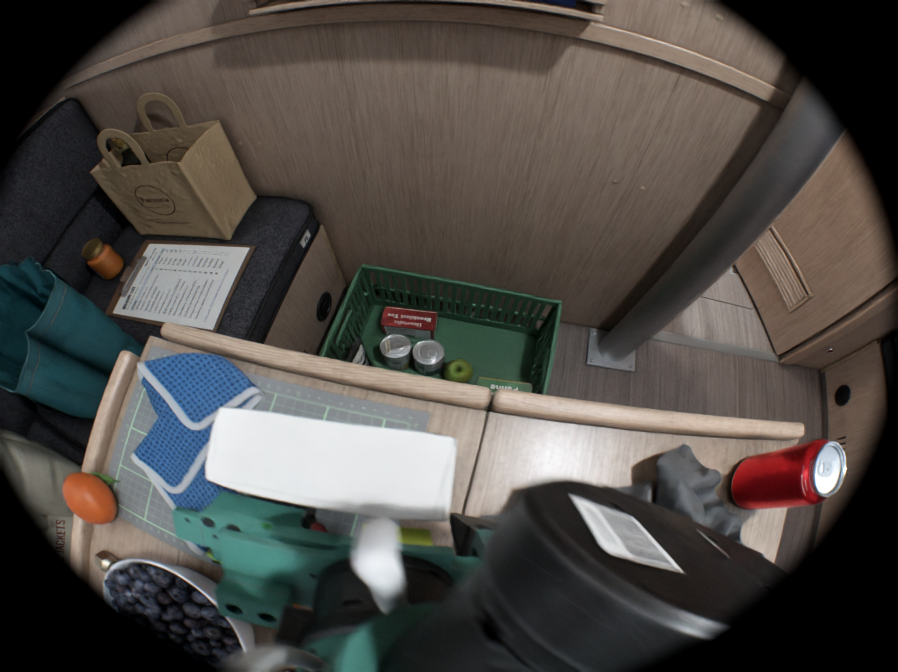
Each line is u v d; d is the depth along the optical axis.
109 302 0.704
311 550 0.135
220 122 0.641
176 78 0.520
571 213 0.741
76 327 0.372
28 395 0.299
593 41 0.380
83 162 0.630
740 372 1.089
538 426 0.339
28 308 0.534
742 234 0.515
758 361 1.105
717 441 0.322
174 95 0.563
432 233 0.901
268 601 0.113
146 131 0.663
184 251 0.760
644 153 0.553
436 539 0.291
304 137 0.670
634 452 0.324
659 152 0.540
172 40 0.420
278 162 0.747
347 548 0.132
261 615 0.111
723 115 0.422
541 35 0.399
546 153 0.614
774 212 0.445
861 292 0.677
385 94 0.553
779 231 1.004
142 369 0.314
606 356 1.099
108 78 0.490
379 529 0.059
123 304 0.697
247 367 0.367
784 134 0.337
